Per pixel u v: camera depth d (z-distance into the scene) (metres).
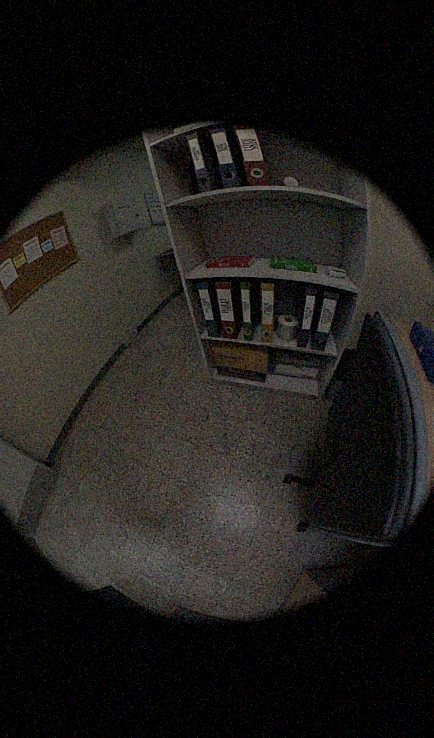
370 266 0.522
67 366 1.204
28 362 0.816
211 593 0.365
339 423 0.360
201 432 1.082
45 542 0.409
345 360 0.978
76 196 0.590
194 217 0.652
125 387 1.462
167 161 0.313
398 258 0.361
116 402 1.365
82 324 1.282
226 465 0.916
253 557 0.519
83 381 1.397
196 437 1.064
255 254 0.770
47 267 0.747
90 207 0.812
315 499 0.315
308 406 1.050
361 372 0.270
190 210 0.603
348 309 0.584
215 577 0.453
